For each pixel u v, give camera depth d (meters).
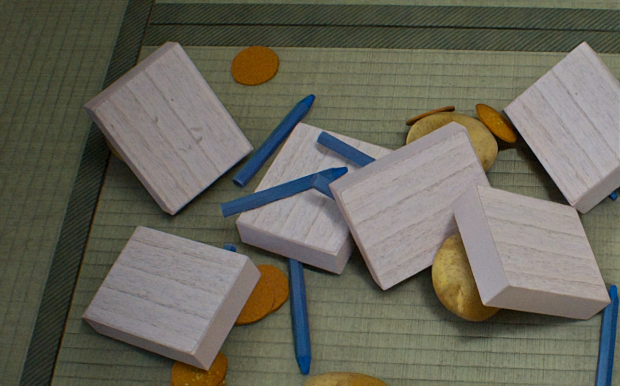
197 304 0.996
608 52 1.181
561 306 0.991
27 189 1.122
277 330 1.037
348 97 1.163
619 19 1.202
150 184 1.062
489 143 1.075
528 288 0.944
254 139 1.142
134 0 1.240
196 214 1.101
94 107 1.022
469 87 1.164
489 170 1.114
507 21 1.205
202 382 1.002
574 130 1.074
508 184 1.105
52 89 1.184
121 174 1.127
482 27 1.204
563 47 1.185
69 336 1.040
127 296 1.017
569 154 1.070
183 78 1.063
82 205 1.110
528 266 0.961
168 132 1.063
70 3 1.243
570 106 1.082
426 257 1.038
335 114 1.153
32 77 1.193
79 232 1.095
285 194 1.051
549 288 0.963
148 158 1.057
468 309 0.993
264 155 1.119
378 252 1.020
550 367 1.010
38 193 1.119
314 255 1.037
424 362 1.017
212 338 0.991
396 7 1.220
